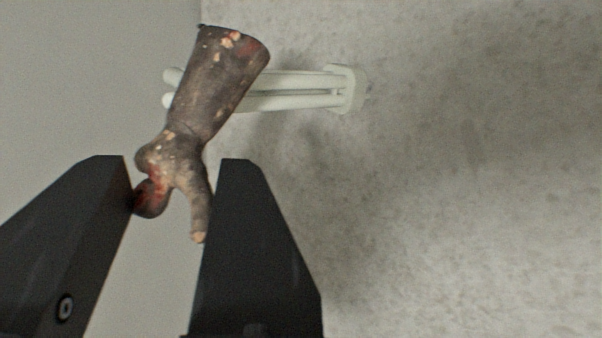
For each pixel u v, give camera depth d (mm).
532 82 226
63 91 395
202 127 162
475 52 247
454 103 261
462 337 281
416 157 288
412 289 307
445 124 268
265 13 387
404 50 282
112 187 137
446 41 259
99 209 128
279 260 115
